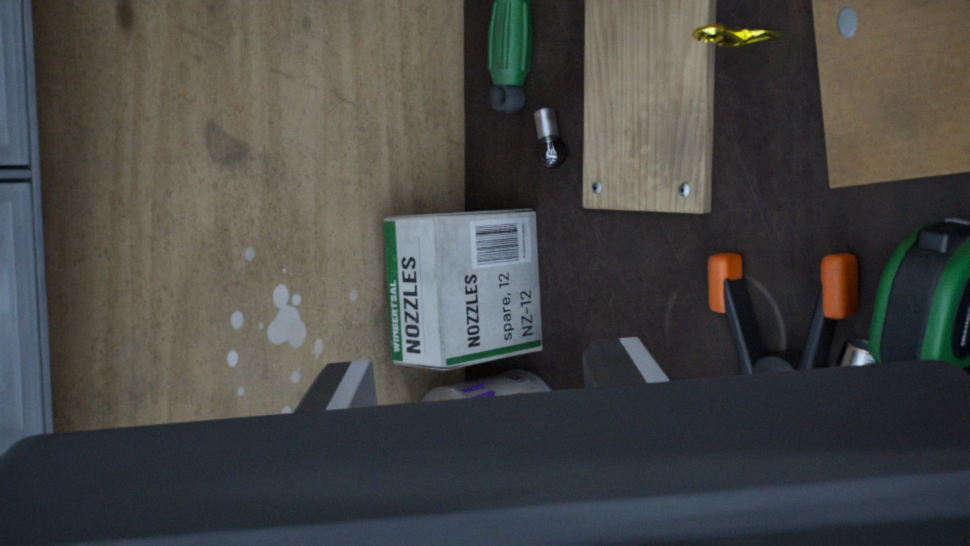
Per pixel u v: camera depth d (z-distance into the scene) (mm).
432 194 772
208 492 79
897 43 539
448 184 784
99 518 76
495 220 712
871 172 555
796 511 71
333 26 692
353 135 712
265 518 74
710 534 70
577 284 721
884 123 547
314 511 74
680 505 71
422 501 74
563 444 81
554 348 743
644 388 91
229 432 90
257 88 652
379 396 750
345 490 77
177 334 625
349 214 715
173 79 609
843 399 85
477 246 699
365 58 714
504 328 720
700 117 622
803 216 590
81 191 574
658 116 645
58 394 574
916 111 534
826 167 578
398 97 740
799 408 84
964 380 87
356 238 722
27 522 77
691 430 82
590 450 80
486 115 774
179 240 621
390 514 73
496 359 788
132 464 85
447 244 678
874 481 71
